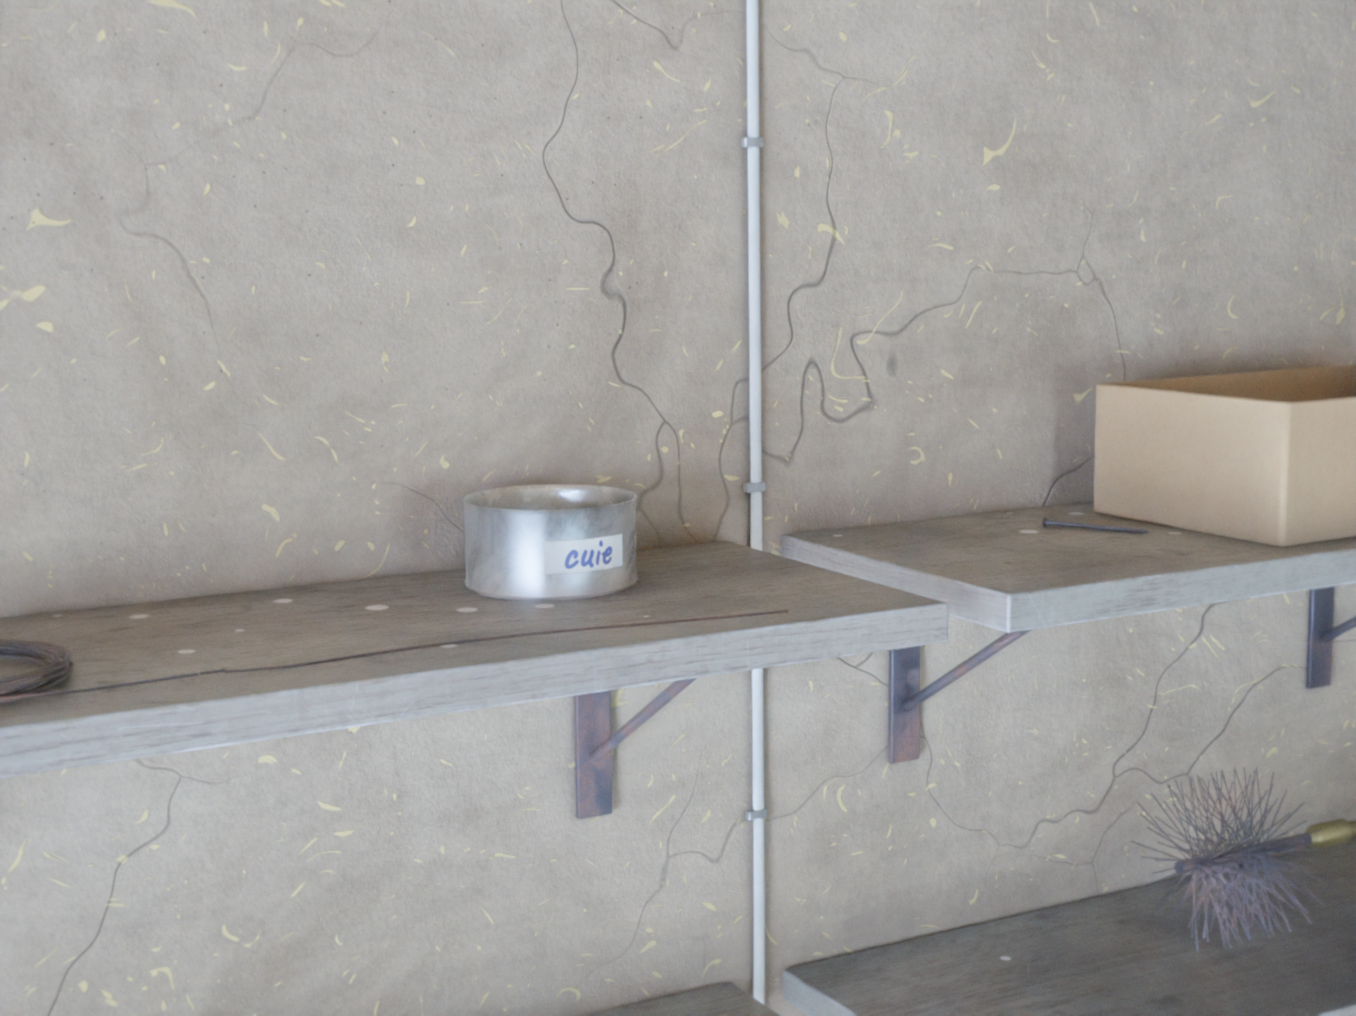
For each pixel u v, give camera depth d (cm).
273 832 113.8
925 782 136.7
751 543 126.6
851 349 129.0
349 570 114.1
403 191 112.6
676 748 126.5
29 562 105.1
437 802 118.7
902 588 115.9
